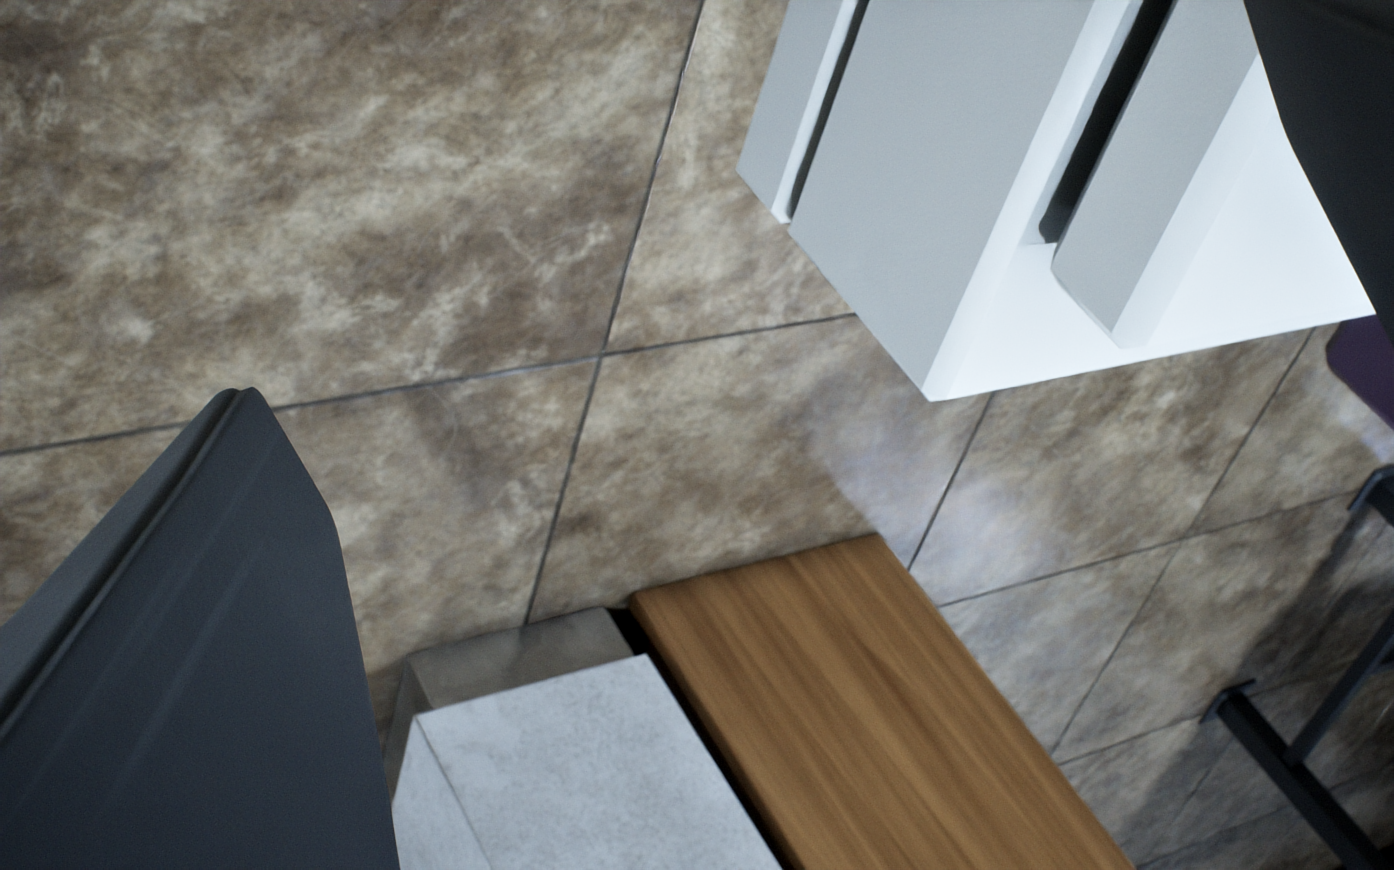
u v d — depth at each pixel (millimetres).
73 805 83
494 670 2043
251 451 113
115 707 89
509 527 1959
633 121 1627
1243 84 302
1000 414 2318
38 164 1349
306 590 113
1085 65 330
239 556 106
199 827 92
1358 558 3342
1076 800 2108
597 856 1879
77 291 1448
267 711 103
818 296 1948
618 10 1527
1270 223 329
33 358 1473
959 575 2577
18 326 1443
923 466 2313
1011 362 386
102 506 1630
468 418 1798
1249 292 343
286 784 102
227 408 114
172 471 105
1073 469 2525
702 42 1601
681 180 1712
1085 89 333
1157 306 332
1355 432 2929
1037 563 2677
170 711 94
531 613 2097
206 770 95
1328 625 3519
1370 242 99
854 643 2205
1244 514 2935
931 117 366
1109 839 2076
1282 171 319
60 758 84
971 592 2634
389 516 1844
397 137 1503
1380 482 3101
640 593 2174
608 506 2025
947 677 2203
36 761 82
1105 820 3667
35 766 82
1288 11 97
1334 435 2895
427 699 1993
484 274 1668
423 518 1874
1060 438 2443
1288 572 3214
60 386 1508
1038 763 2136
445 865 1947
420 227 1587
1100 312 340
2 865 77
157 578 97
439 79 1482
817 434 2136
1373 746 4281
